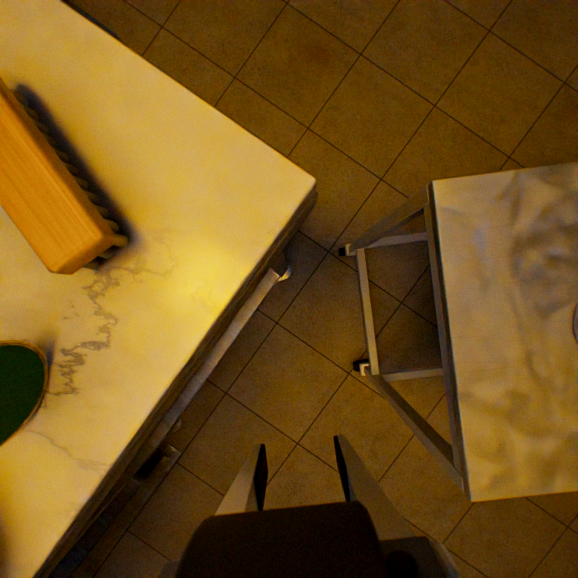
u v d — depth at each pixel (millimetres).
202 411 1148
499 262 407
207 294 233
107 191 233
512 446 412
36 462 239
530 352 409
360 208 1121
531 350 409
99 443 238
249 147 231
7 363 203
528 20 1095
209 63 1121
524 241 406
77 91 232
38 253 195
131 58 231
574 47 1094
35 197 192
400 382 1131
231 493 137
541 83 1099
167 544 1161
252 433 1146
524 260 407
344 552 51
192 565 52
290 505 1149
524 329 409
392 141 1113
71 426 238
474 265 408
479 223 407
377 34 1107
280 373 1139
